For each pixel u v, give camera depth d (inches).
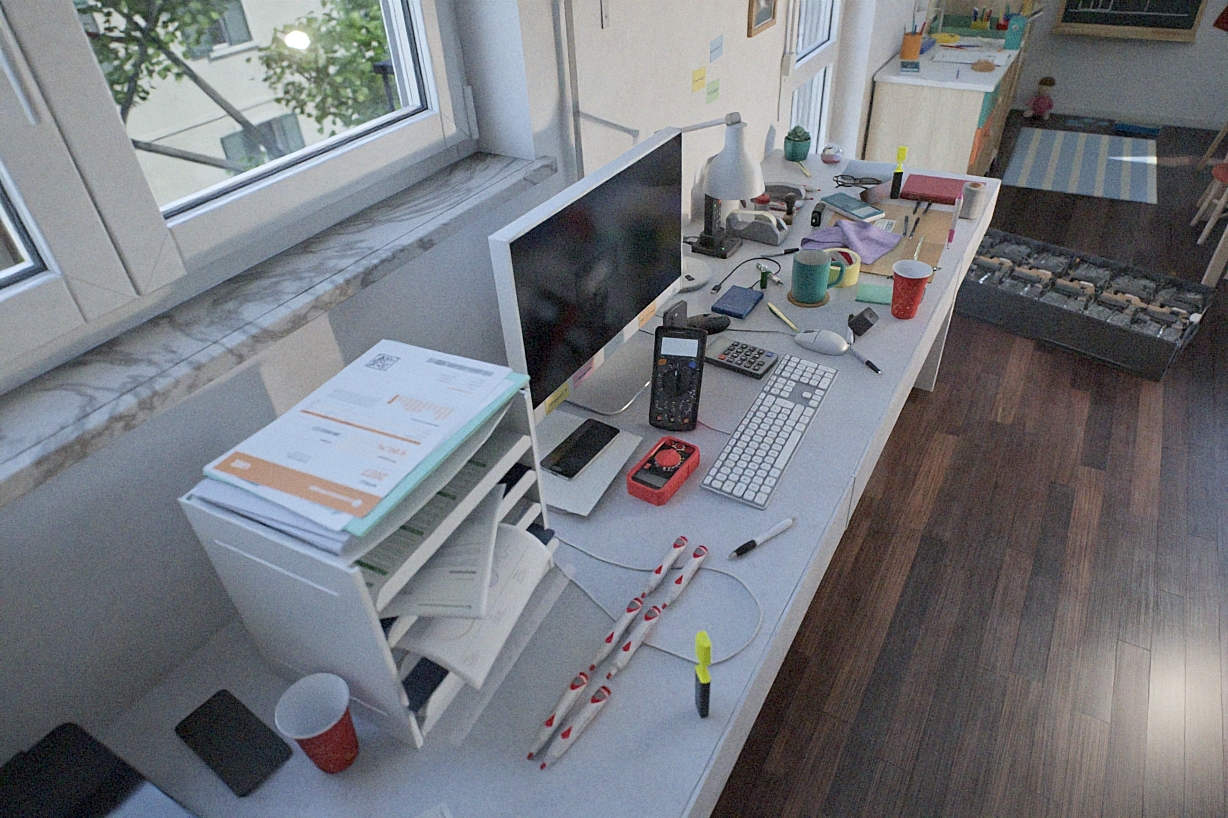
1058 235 143.30
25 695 34.63
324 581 30.98
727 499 49.56
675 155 58.25
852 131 134.17
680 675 39.59
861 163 93.53
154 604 39.07
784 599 43.10
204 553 40.84
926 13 155.08
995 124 153.91
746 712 39.63
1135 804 62.46
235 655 41.74
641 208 56.05
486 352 57.67
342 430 35.79
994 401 104.84
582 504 48.64
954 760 65.96
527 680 39.75
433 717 37.48
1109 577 80.57
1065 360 111.67
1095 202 154.08
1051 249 127.01
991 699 70.27
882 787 64.42
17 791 30.26
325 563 29.97
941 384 108.41
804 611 47.55
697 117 77.76
